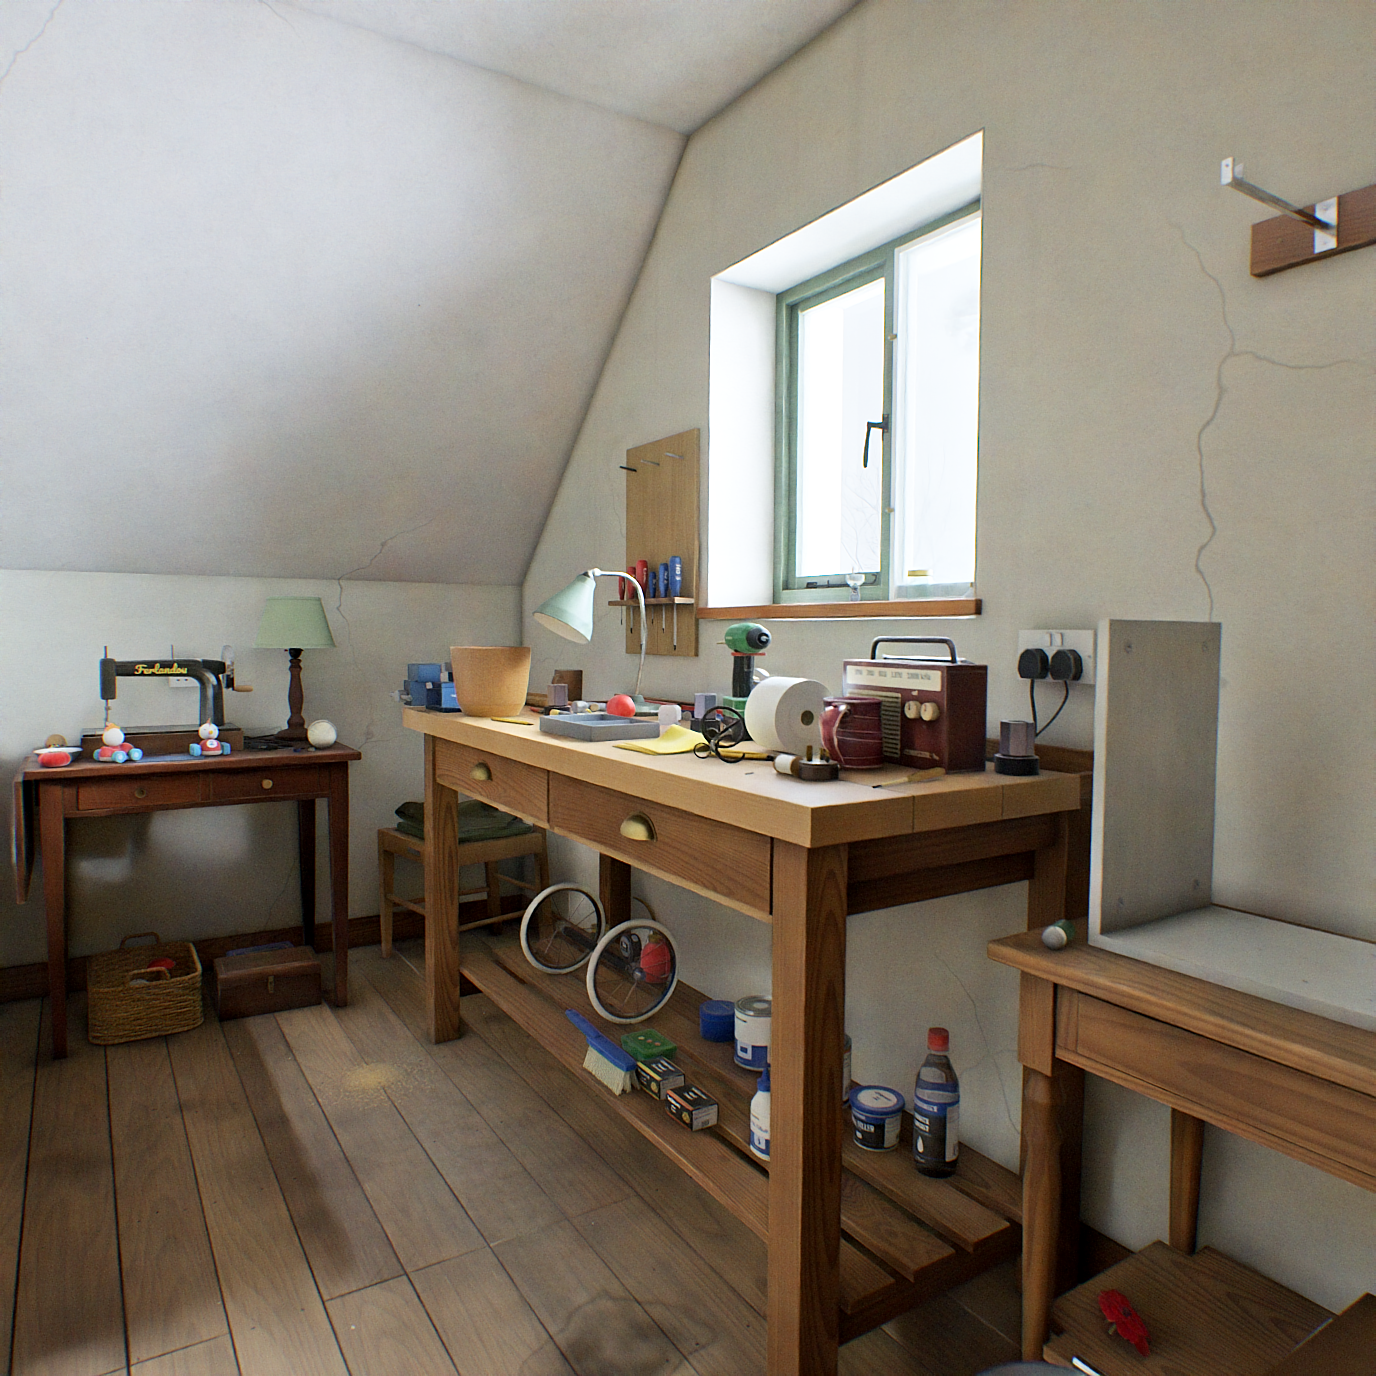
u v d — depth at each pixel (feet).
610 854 5.547
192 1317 4.956
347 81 7.115
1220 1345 3.921
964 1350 4.787
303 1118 7.041
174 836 9.871
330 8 6.666
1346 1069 2.856
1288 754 4.355
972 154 6.011
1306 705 4.285
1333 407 4.160
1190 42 4.644
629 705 6.907
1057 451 5.351
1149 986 3.482
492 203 8.200
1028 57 5.437
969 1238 4.642
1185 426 4.727
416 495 10.174
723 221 8.017
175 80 6.705
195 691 9.913
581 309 9.279
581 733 6.017
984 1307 5.099
